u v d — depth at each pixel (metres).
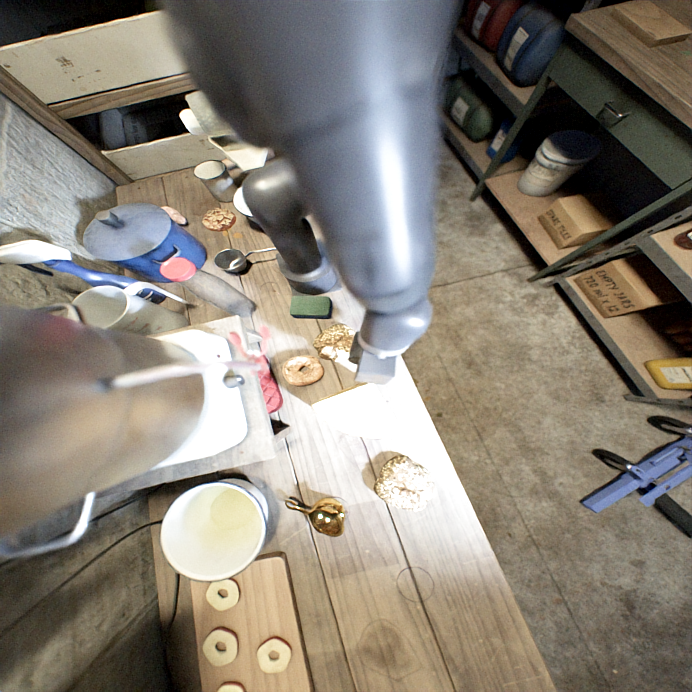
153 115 0.775
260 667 0.336
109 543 0.368
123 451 0.182
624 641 0.897
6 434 0.115
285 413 0.456
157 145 0.635
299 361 0.455
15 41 0.502
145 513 0.434
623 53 0.685
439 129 1.737
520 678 0.330
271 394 0.456
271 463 0.432
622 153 1.129
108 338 0.195
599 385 1.162
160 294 0.531
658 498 0.925
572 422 1.123
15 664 0.255
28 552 0.176
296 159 0.095
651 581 0.941
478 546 0.376
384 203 0.104
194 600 0.367
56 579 0.304
